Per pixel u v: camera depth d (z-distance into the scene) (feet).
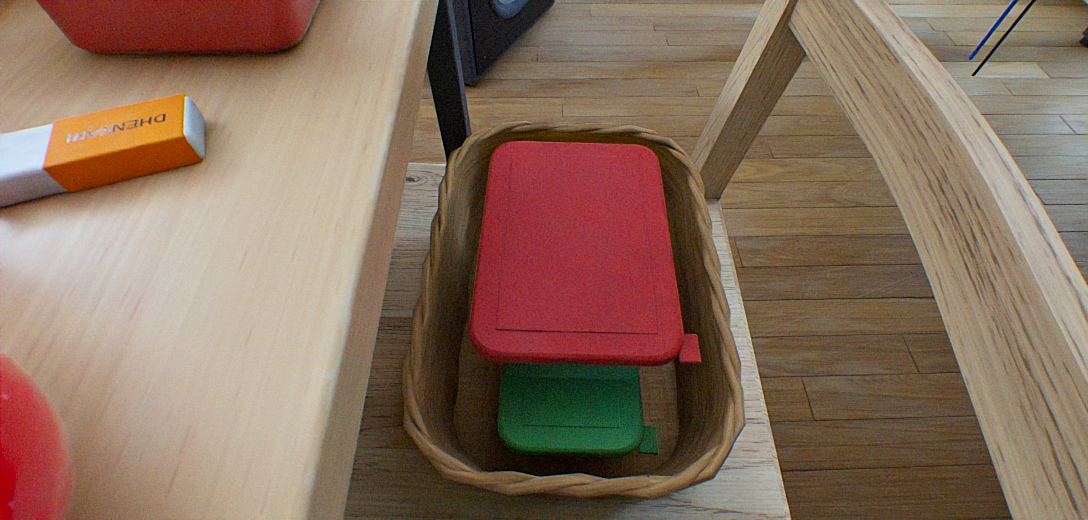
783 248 3.456
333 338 0.431
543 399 1.121
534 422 1.092
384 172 0.557
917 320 3.151
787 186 3.790
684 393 1.293
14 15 0.711
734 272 1.582
